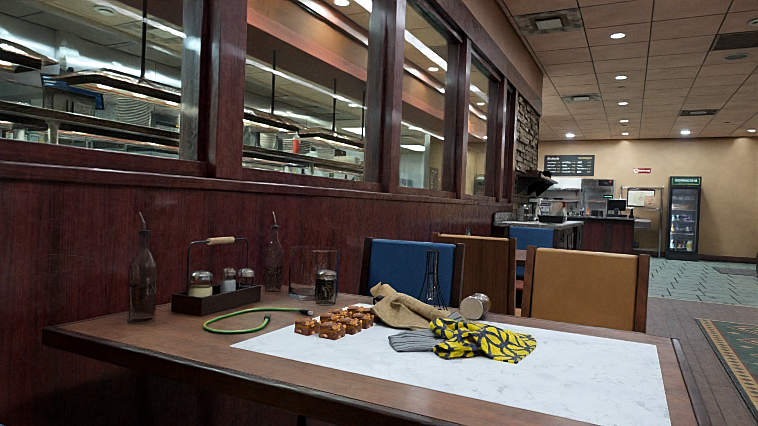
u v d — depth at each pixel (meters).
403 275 1.977
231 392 0.826
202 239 1.548
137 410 1.366
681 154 12.162
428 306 1.212
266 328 1.129
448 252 1.911
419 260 1.957
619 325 1.731
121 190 1.295
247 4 1.673
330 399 0.742
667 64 6.282
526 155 6.253
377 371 0.867
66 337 1.024
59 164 1.182
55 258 1.153
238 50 1.644
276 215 1.866
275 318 1.228
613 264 1.767
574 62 6.351
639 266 1.726
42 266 1.129
